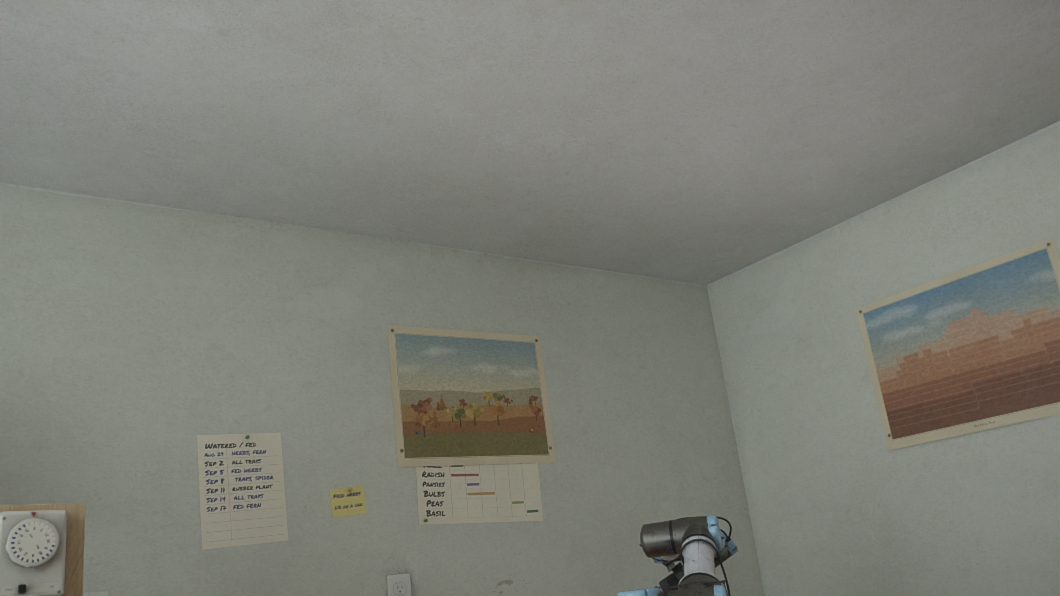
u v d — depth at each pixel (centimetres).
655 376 311.6
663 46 184.1
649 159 234.1
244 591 207.3
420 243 271.2
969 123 234.3
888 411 274.1
